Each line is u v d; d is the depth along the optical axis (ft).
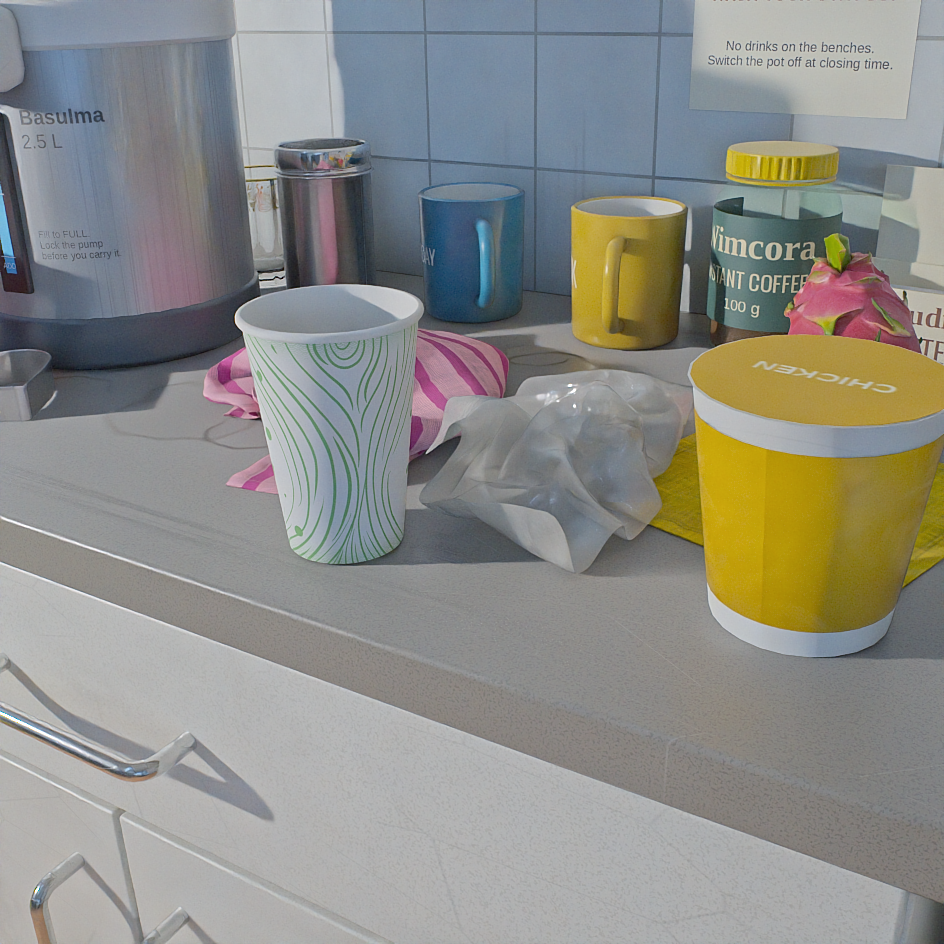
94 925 2.185
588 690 1.314
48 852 2.173
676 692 1.306
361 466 1.531
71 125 2.212
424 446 1.926
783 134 2.490
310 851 1.700
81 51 2.162
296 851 1.720
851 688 1.306
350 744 1.553
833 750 1.202
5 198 2.274
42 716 1.985
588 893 1.412
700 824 1.273
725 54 2.491
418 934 1.633
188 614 1.608
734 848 1.260
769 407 1.245
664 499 1.778
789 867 1.229
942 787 1.143
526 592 1.526
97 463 1.967
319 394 1.465
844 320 1.853
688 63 2.543
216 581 1.570
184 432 2.095
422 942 1.635
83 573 1.712
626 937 1.405
